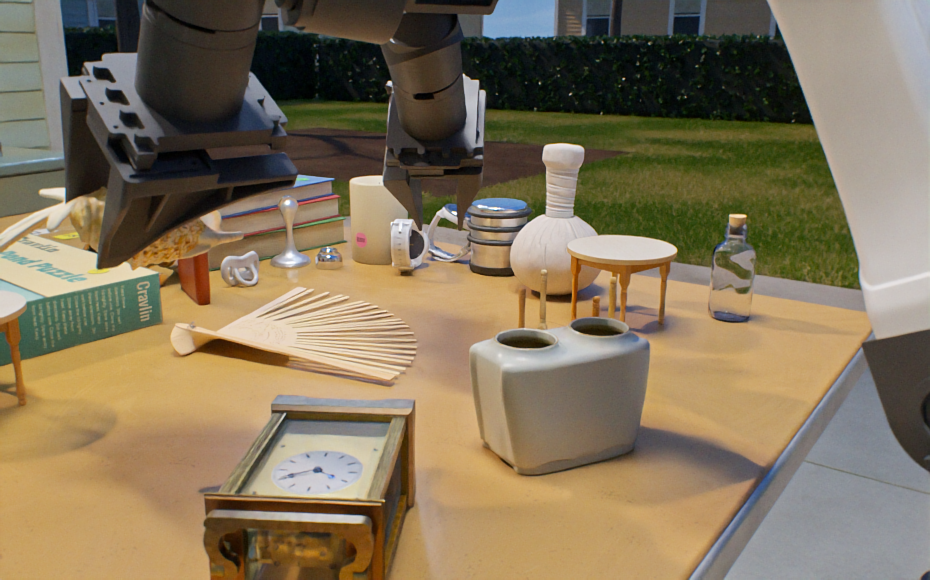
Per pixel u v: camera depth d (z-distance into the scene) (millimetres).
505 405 504
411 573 422
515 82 13384
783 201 5505
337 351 705
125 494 496
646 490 502
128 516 473
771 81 11147
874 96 353
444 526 463
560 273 854
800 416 604
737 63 11350
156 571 424
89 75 454
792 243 4309
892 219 354
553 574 422
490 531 459
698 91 11730
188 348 719
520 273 879
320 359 677
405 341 752
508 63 13386
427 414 603
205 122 451
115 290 759
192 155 458
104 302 753
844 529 1805
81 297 736
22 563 430
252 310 840
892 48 345
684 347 741
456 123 683
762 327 795
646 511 479
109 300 756
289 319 798
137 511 478
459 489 501
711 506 485
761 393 643
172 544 447
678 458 541
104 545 446
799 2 371
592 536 455
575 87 12797
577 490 501
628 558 436
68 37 12232
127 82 452
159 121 438
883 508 1887
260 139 469
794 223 4761
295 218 1074
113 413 605
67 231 1193
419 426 584
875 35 349
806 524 1823
